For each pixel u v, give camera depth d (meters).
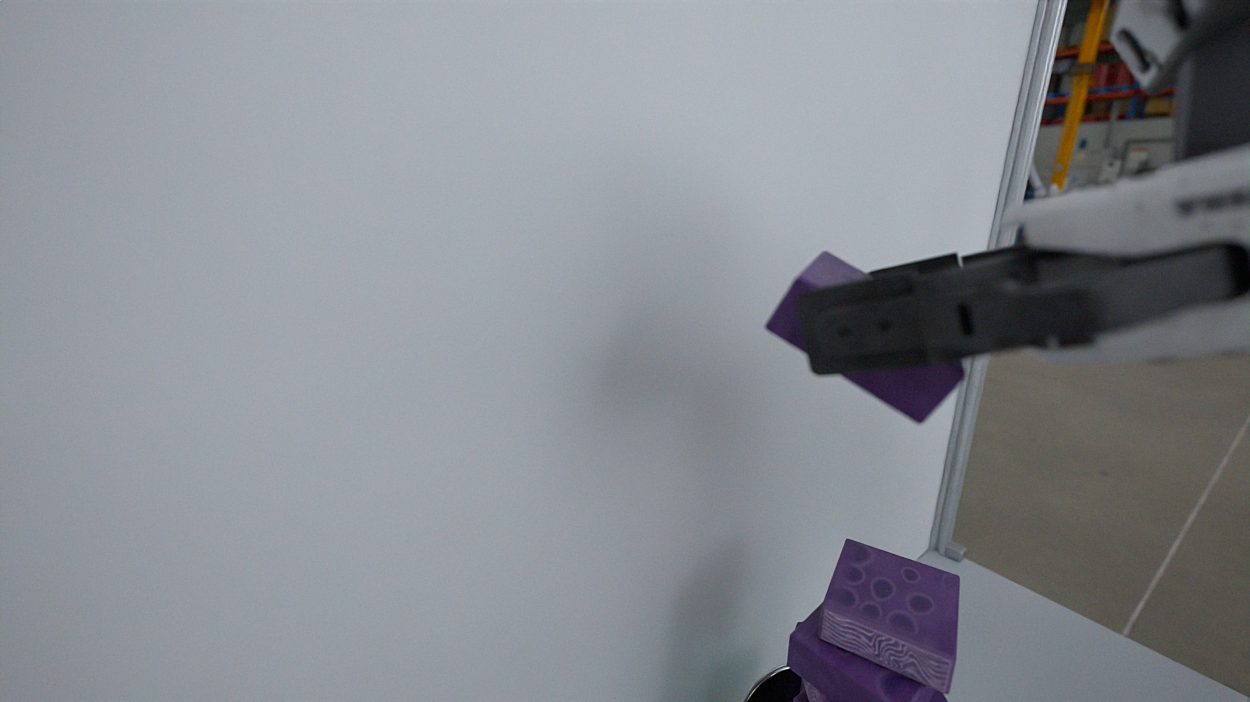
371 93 0.205
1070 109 8.039
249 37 0.180
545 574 0.319
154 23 0.166
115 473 0.185
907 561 0.343
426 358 0.243
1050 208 0.146
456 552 0.277
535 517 0.304
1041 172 14.255
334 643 0.247
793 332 0.206
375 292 0.223
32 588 0.179
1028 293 0.128
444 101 0.222
